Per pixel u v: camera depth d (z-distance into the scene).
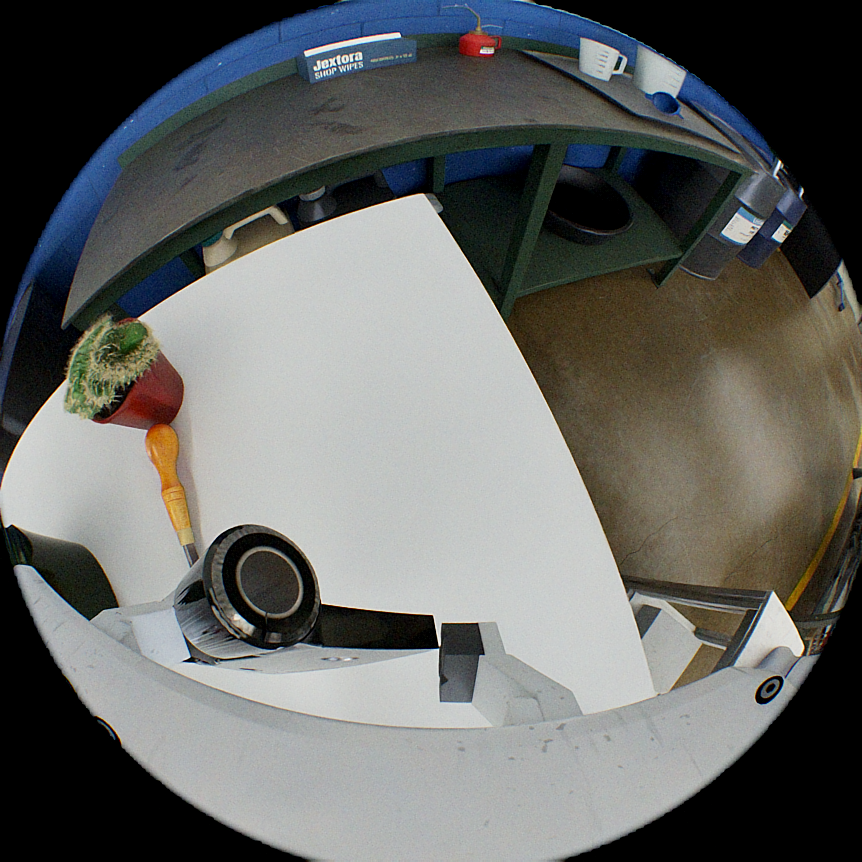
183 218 0.350
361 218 0.315
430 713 0.215
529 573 0.242
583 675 0.222
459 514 0.252
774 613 0.385
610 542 1.096
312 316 0.287
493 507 0.253
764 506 1.123
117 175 0.450
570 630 0.232
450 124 0.396
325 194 0.715
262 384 0.272
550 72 0.509
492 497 0.255
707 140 0.501
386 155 0.426
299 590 0.063
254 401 0.268
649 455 1.169
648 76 0.612
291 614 0.059
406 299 0.292
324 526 0.247
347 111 0.410
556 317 1.288
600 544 0.247
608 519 1.115
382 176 0.747
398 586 0.239
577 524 0.251
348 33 0.413
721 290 1.389
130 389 0.202
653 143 0.494
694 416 1.211
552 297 1.310
